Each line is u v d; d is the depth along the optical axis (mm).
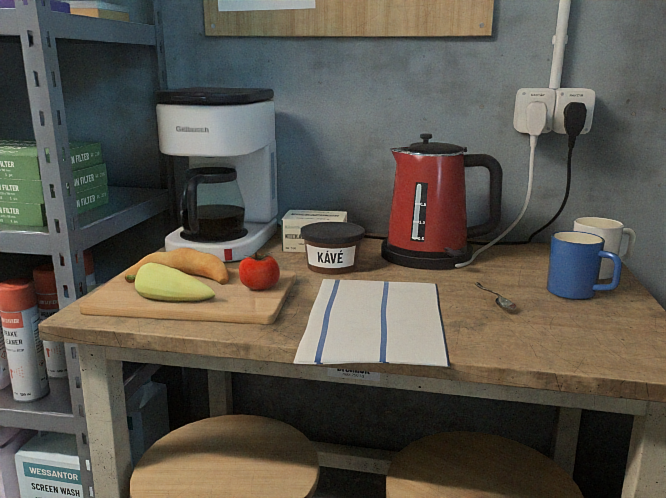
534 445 1451
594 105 1210
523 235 1310
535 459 1037
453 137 1278
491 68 1225
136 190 1406
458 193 1118
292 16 1257
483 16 1189
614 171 1238
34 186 1073
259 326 875
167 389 1605
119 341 862
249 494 946
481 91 1241
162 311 892
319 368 862
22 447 1269
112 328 866
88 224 1108
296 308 941
